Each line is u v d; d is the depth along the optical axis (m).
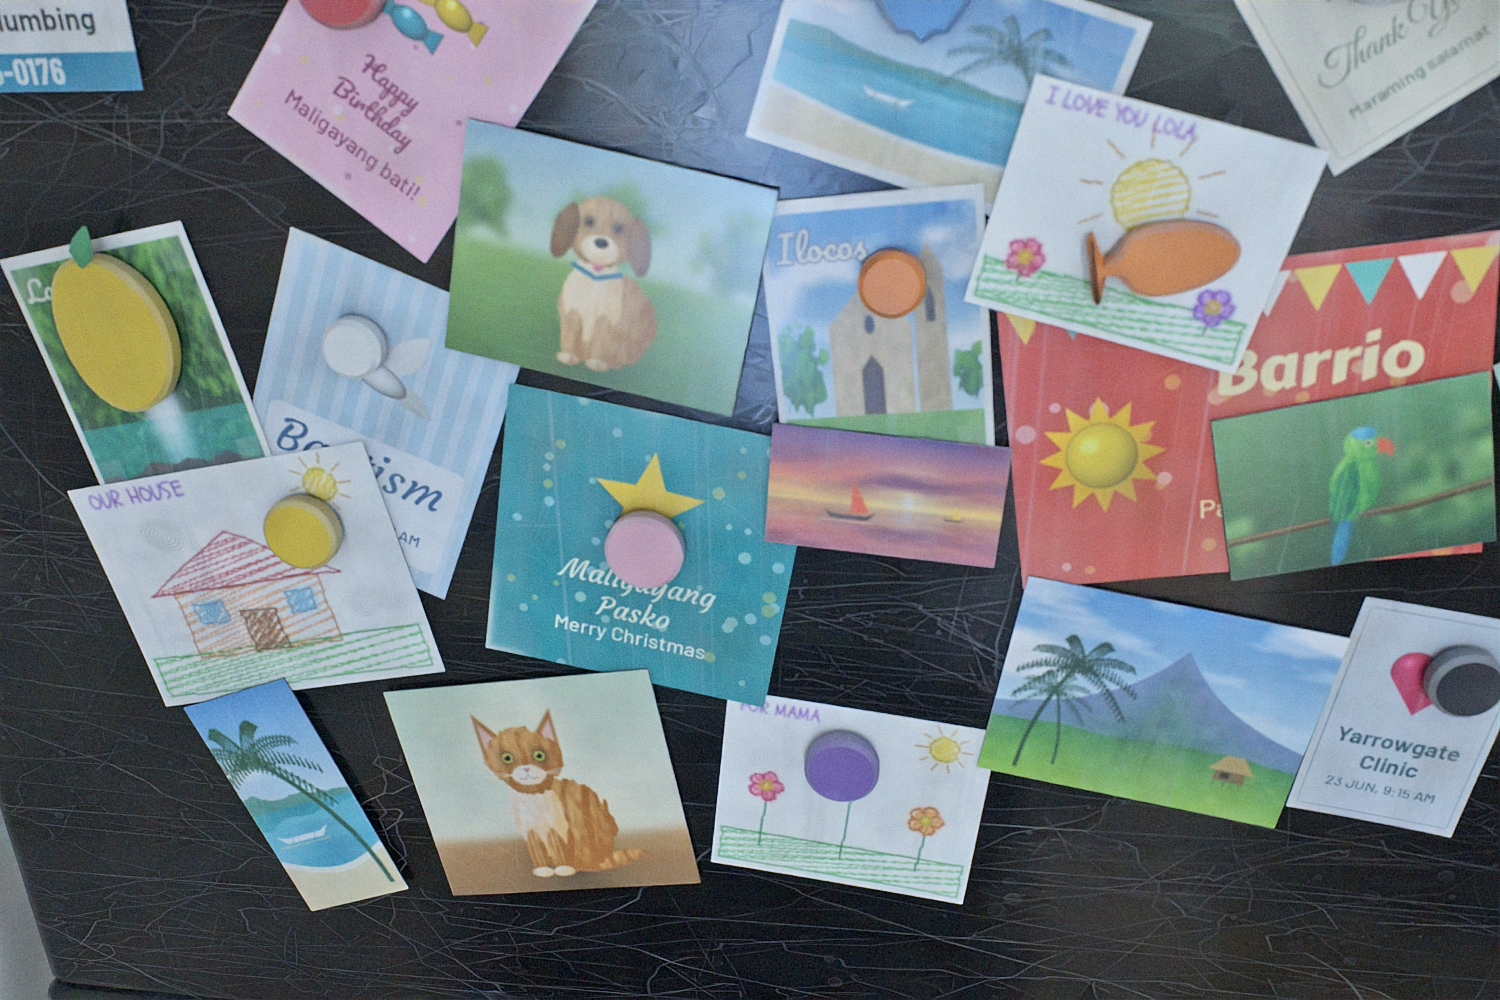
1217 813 0.401
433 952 0.475
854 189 0.339
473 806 0.440
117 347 0.378
